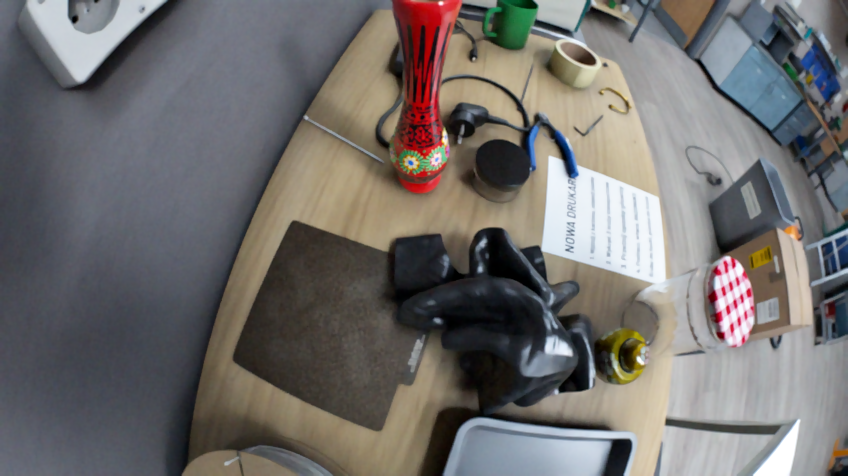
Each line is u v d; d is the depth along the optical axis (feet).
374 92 1.391
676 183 4.277
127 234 0.516
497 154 1.083
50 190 0.263
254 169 1.079
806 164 5.722
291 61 1.114
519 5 1.492
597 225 1.111
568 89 1.477
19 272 0.180
